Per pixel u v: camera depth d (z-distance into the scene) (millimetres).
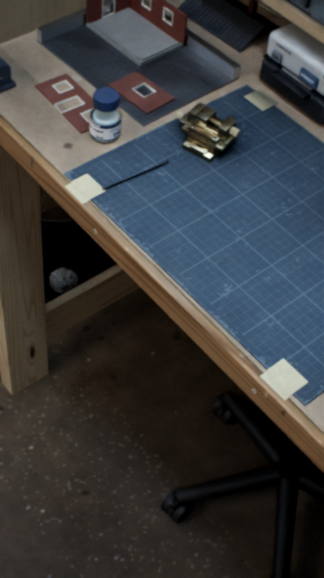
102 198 1006
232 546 1574
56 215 1979
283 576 1463
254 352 885
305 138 1100
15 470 1639
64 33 1205
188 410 1752
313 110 1108
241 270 952
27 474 1636
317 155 1081
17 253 1450
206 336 907
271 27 1224
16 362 1671
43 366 1748
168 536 1578
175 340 1858
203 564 1549
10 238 1411
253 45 1224
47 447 1676
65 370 1790
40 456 1662
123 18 1233
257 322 909
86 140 1070
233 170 1052
